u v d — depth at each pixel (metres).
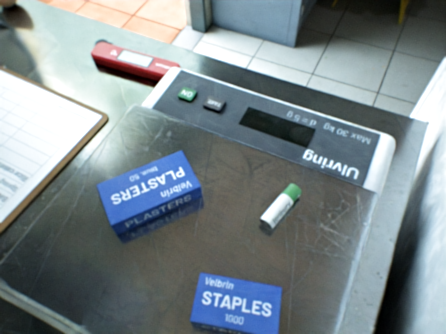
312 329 0.308
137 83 0.595
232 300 0.304
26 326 0.405
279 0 1.720
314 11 2.042
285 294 0.323
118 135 0.422
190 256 0.343
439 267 0.348
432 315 0.324
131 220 0.347
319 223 0.357
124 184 0.361
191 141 0.414
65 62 0.625
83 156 0.521
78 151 0.524
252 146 0.430
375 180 0.402
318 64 1.822
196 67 0.611
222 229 0.356
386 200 0.470
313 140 0.431
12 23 0.683
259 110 0.458
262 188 0.379
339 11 2.033
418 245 0.435
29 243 0.356
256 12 1.823
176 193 0.354
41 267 0.343
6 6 0.697
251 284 0.310
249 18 1.867
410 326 0.365
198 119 0.454
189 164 0.372
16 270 0.342
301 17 1.795
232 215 0.364
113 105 0.571
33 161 0.514
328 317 0.312
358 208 0.364
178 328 0.311
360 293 0.411
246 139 0.435
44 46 0.648
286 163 0.395
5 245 0.454
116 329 0.312
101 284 0.332
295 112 0.455
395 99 1.684
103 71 0.612
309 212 0.363
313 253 0.341
